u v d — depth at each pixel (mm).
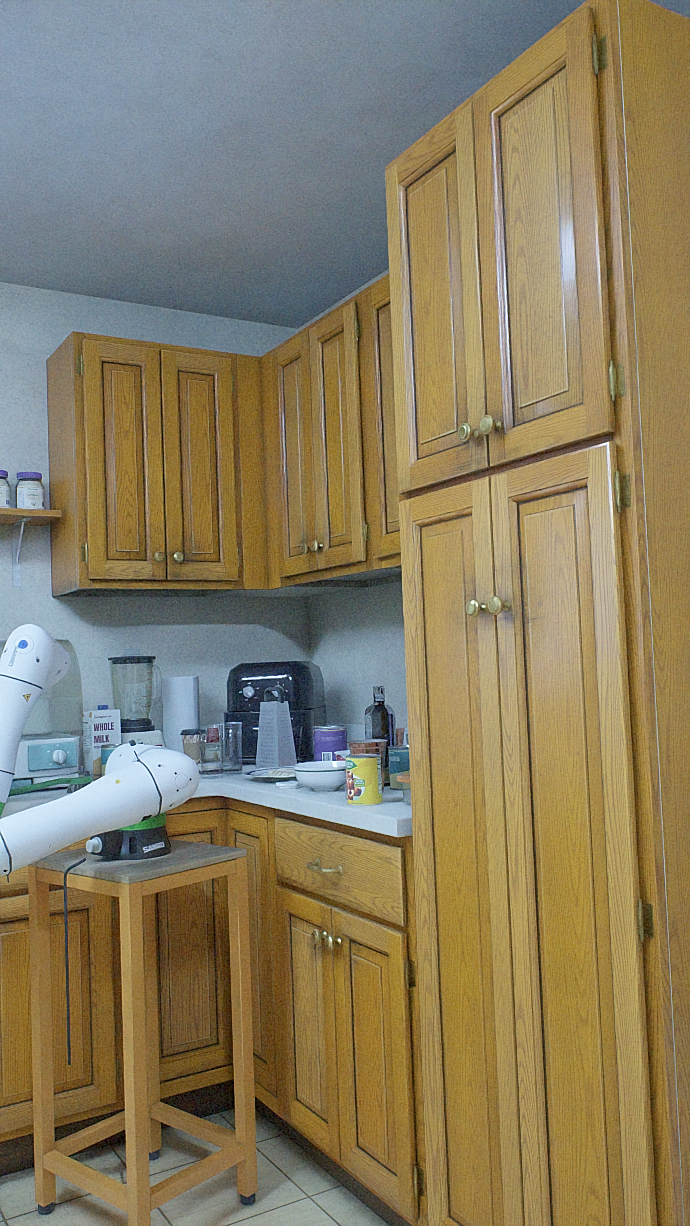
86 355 2875
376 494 2561
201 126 2244
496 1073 1699
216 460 3076
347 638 3326
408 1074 1922
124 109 2164
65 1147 2284
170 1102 2651
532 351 1594
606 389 1457
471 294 1727
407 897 1946
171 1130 2626
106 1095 2468
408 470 1897
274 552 3112
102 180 2472
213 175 2469
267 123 2242
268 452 3143
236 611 3422
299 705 3025
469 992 1747
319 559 2823
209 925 2663
